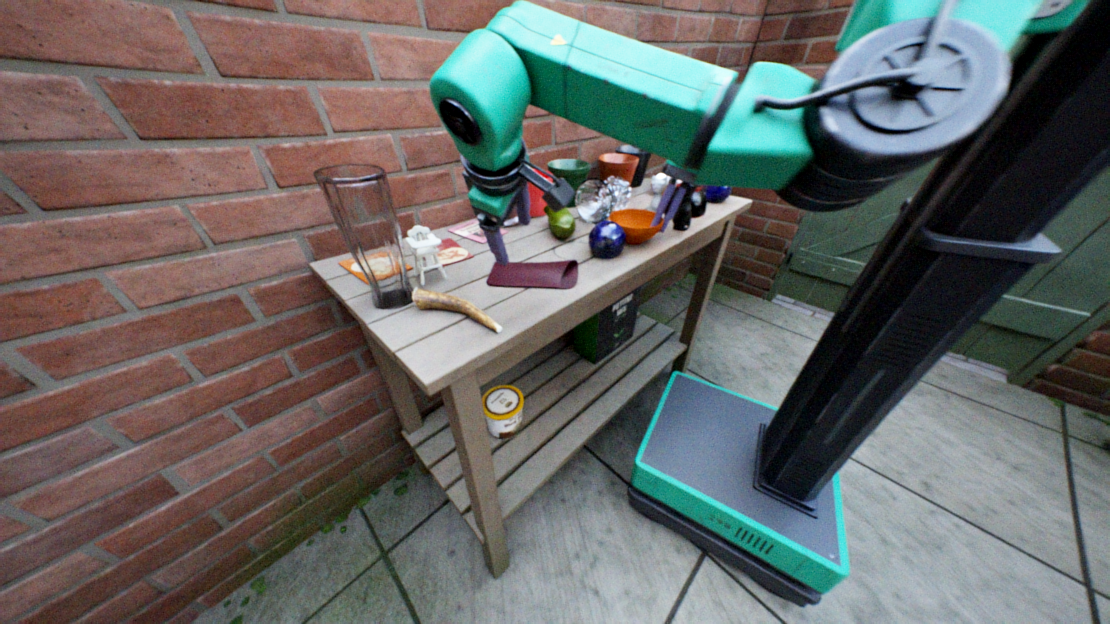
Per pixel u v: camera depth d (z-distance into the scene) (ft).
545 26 0.996
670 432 3.221
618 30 3.345
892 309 1.816
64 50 1.542
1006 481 3.882
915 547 3.334
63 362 1.871
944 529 3.470
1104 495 3.837
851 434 2.240
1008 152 1.455
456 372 1.537
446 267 2.273
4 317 1.715
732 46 4.827
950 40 0.743
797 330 5.790
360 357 2.870
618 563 3.113
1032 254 1.509
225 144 1.891
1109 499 3.809
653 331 4.571
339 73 2.068
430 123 2.494
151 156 1.758
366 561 3.132
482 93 0.921
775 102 0.817
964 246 1.575
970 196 1.551
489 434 3.284
